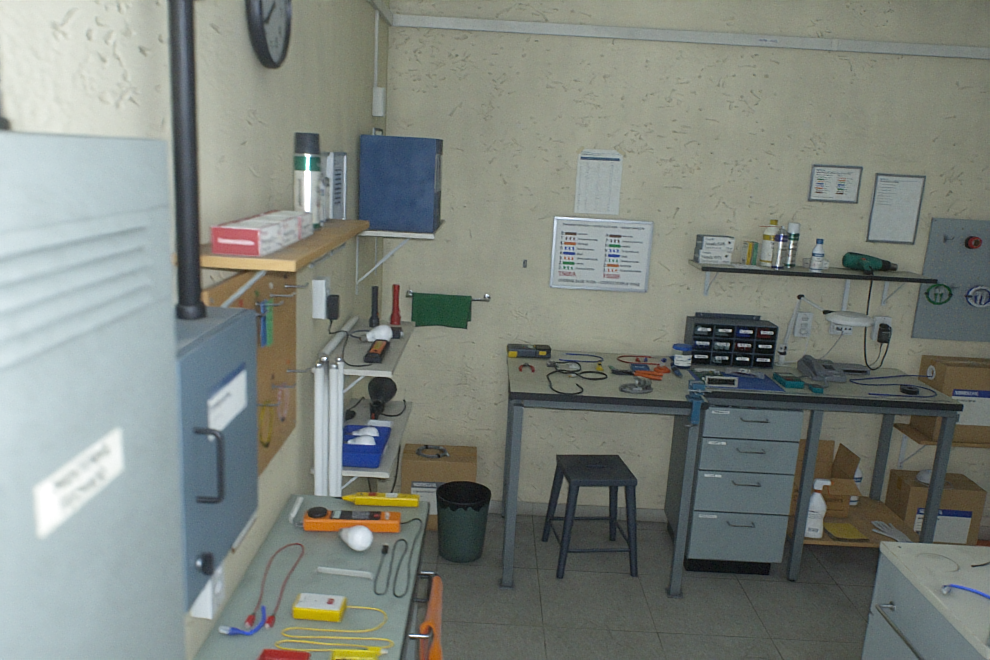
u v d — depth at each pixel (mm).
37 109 890
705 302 3875
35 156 619
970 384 3709
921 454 4041
